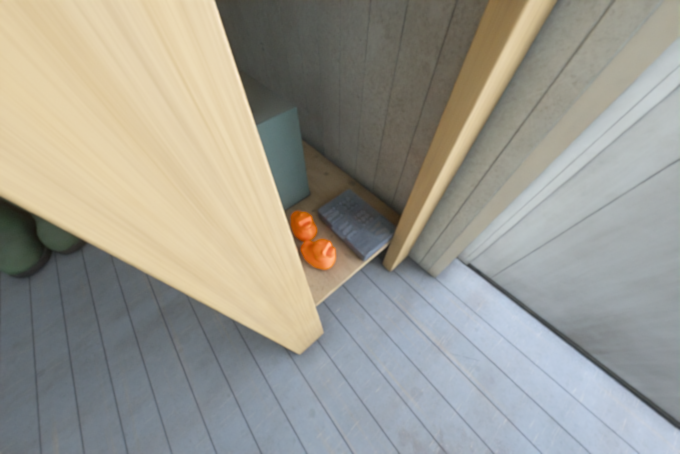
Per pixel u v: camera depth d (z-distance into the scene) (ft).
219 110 0.313
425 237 2.164
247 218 0.486
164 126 0.284
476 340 2.091
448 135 1.108
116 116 0.249
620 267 1.458
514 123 1.129
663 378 1.622
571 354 2.003
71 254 2.765
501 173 1.308
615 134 1.155
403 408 1.840
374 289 2.389
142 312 2.345
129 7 0.208
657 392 1.706
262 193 0.468
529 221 1.736
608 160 1.234
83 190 0.272
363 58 1.598
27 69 0.194
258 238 0.556
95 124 0.242
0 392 2.002
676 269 1.266
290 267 0.777
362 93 1.788
